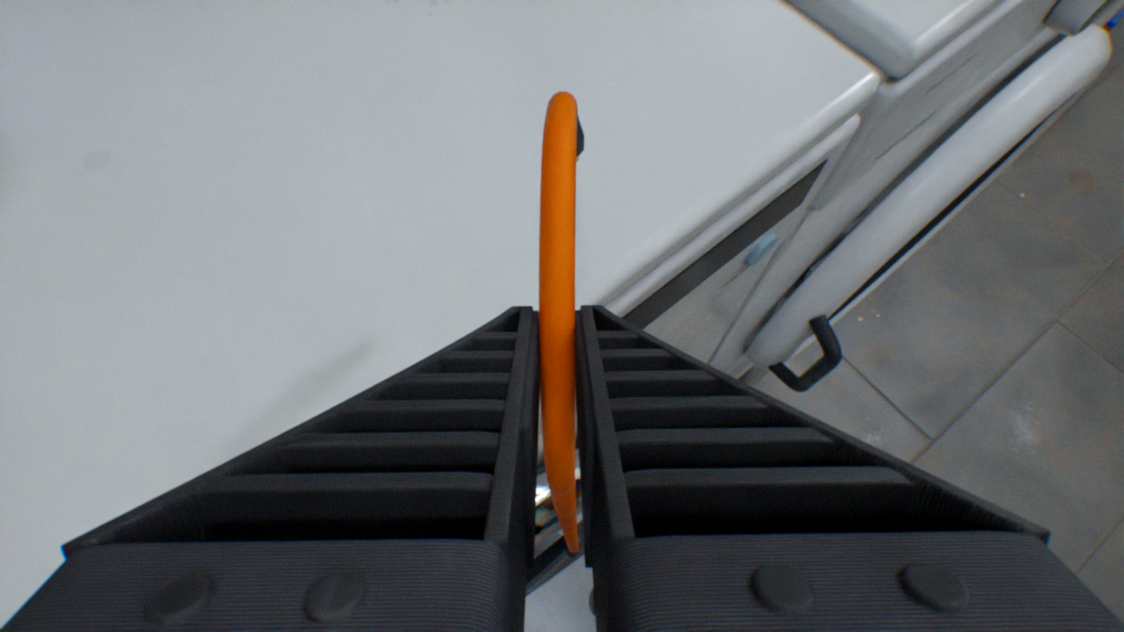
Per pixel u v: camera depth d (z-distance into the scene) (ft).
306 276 0.815
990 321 4.211
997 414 3.951
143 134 0.920
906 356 4.123
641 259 0.824
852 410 3.984
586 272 0.808
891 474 0.204
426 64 0.963
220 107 0.938
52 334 0.790
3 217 0.865
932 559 0.165
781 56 0.953
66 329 0.792
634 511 0.204
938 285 4.330
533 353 0.313
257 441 0.727
